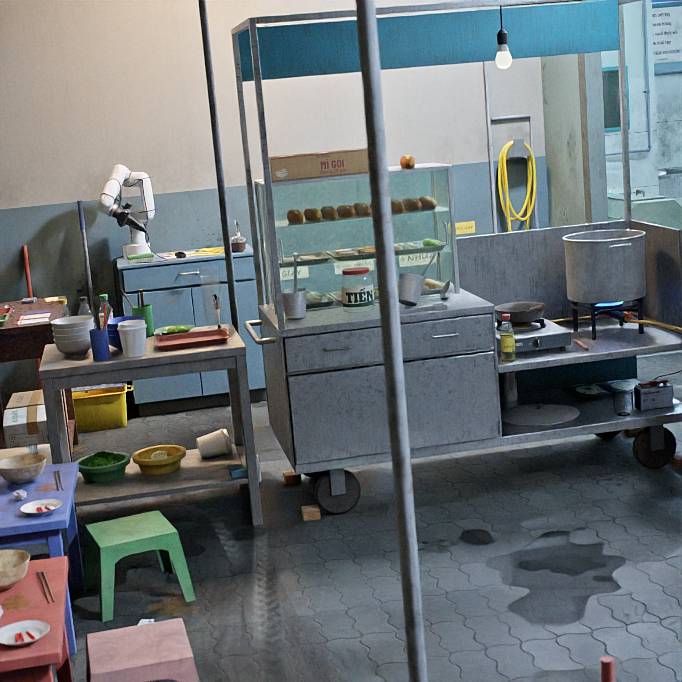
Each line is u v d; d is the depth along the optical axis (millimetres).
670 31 10683
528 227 7643
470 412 5053
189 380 7001
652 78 9142
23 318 5805
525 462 5579
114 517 5315
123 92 7104
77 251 7214
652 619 3883
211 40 7142
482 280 5657
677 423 5979
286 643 3940
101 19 7012
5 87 6984
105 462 5152
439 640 3866
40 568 3473
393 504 5169
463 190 7565
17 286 7187
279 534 4931
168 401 7051
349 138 7385
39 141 7069
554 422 5223
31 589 3323
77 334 4941
